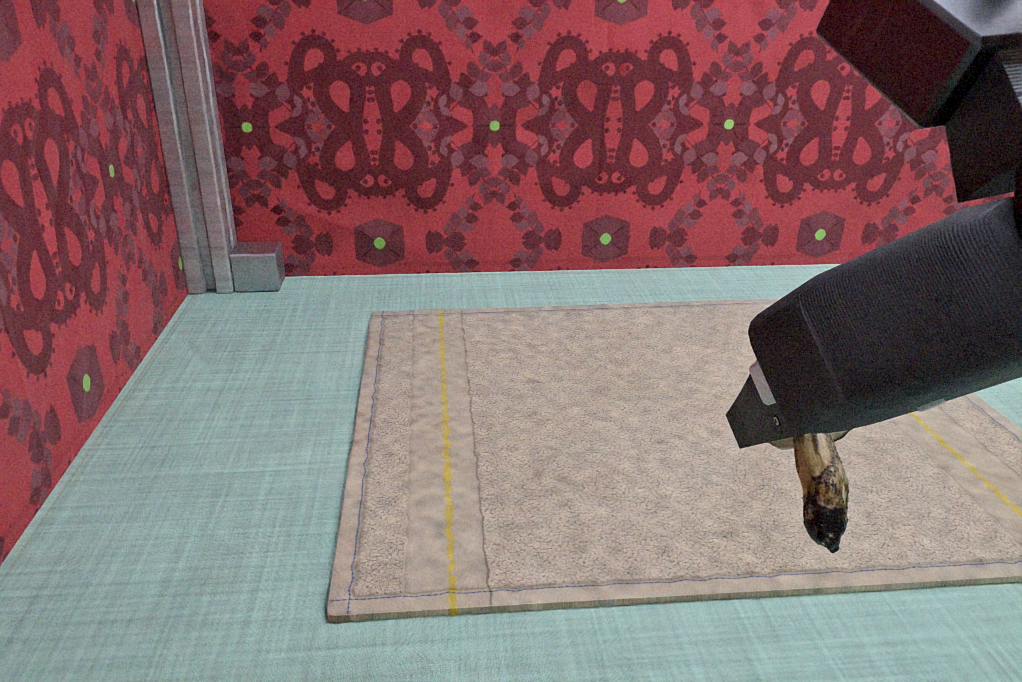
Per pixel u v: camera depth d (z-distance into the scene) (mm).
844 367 159
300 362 591
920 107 177
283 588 382
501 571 388
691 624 364
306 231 729
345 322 656
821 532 221
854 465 472
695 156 733
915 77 176
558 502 437
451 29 666
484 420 513
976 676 340
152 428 507
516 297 708
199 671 337
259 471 467
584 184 735
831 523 222
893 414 171
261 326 647
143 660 342
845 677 338
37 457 433
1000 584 390
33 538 412
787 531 417
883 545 408
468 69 681
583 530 416
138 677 334
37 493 431
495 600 370
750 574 388
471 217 738
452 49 673
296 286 725
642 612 370
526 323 648
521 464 469
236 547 407
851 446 491
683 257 776
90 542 409
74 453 477
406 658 345
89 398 499
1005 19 170
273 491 450
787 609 373
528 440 492
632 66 693
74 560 397
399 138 701
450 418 515
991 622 367
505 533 413
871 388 157
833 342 161
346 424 515
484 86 688
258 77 668
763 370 176
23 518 416
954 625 365
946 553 403
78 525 421
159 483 455
